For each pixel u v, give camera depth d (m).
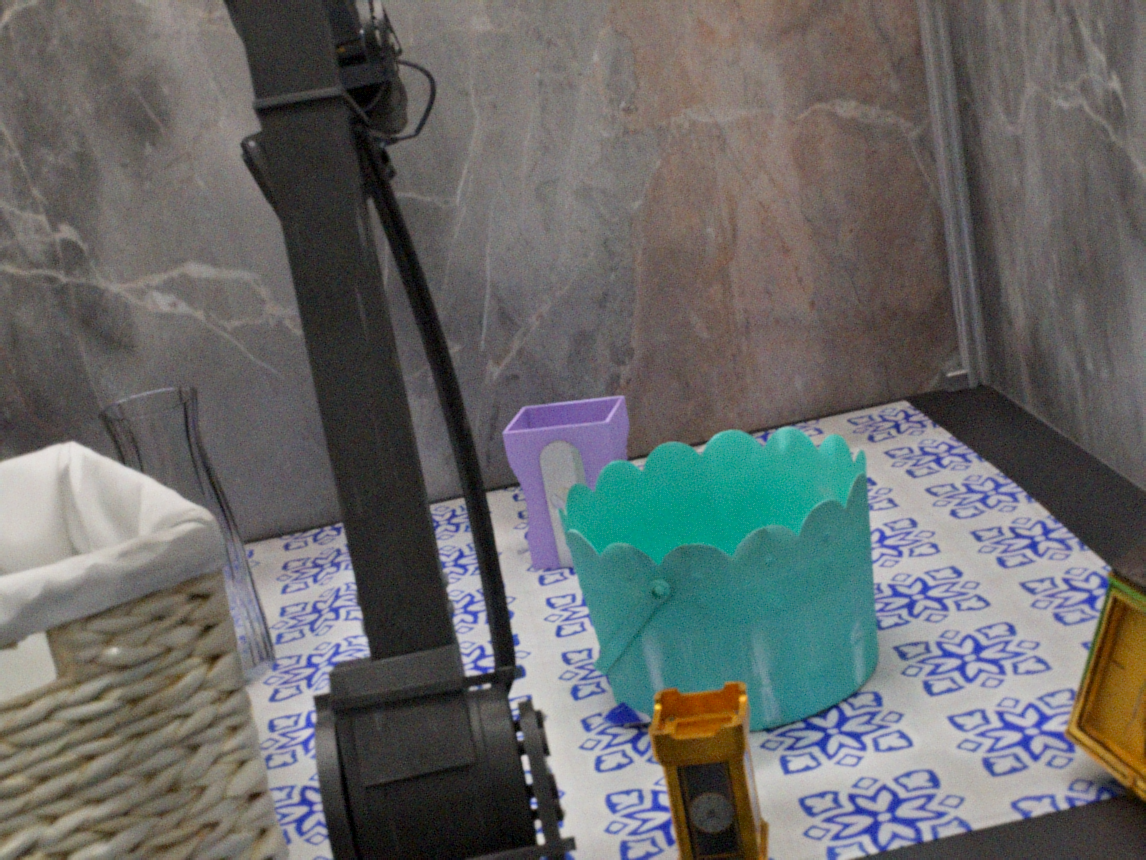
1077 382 1.301
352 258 0.645
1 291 1.394
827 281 1.479
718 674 0.965
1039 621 1.047
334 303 0.644
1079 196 1.219
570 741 1.012
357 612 1.255
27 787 0.838
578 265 1.448
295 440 1.459
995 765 0.897
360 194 0.646
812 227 1.464
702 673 0.967
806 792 0.907
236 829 0.905
